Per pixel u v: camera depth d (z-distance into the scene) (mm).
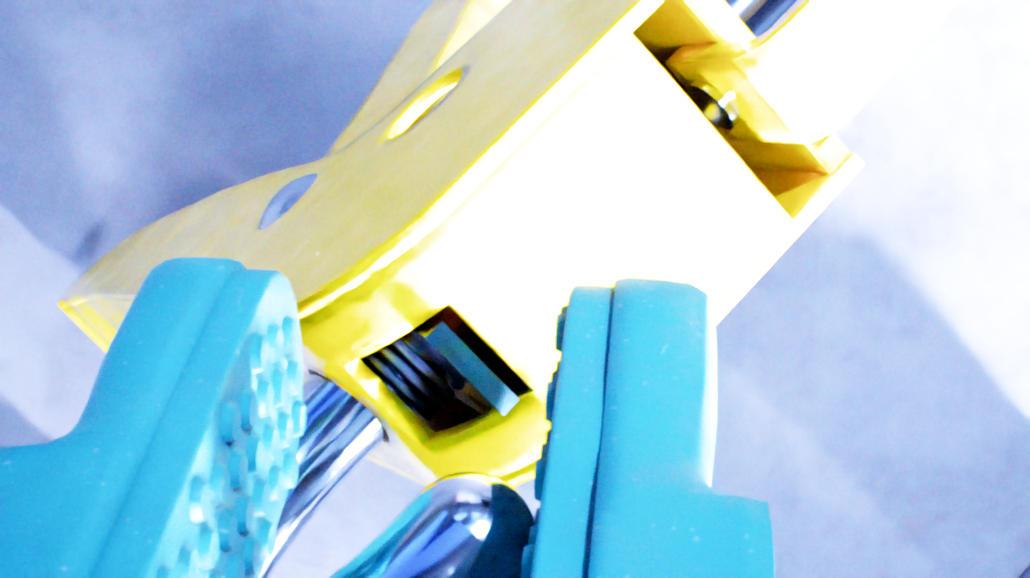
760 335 301
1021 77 283
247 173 285
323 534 315
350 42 277
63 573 86
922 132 287
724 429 309
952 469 315
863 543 321
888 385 307
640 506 92
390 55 278
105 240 289
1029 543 323
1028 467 315
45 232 288
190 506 96
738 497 93
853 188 290
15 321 295
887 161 289
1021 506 319
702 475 97
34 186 284
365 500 312
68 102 279
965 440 312
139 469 96
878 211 292
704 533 90
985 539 322
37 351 297
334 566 318
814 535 319
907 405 309
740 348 302
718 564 88
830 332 302
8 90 277
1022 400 309
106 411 101
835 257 296
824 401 307
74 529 89
